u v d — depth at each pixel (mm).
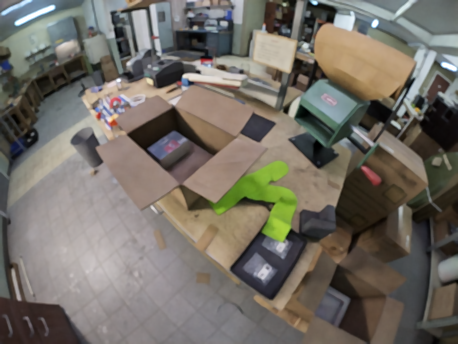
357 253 586
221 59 4556
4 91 1837
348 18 3293
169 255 1153
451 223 822
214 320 852
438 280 590
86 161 1583
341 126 437
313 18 4527
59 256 980
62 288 806
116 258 1082
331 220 386
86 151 1470
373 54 311
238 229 460
